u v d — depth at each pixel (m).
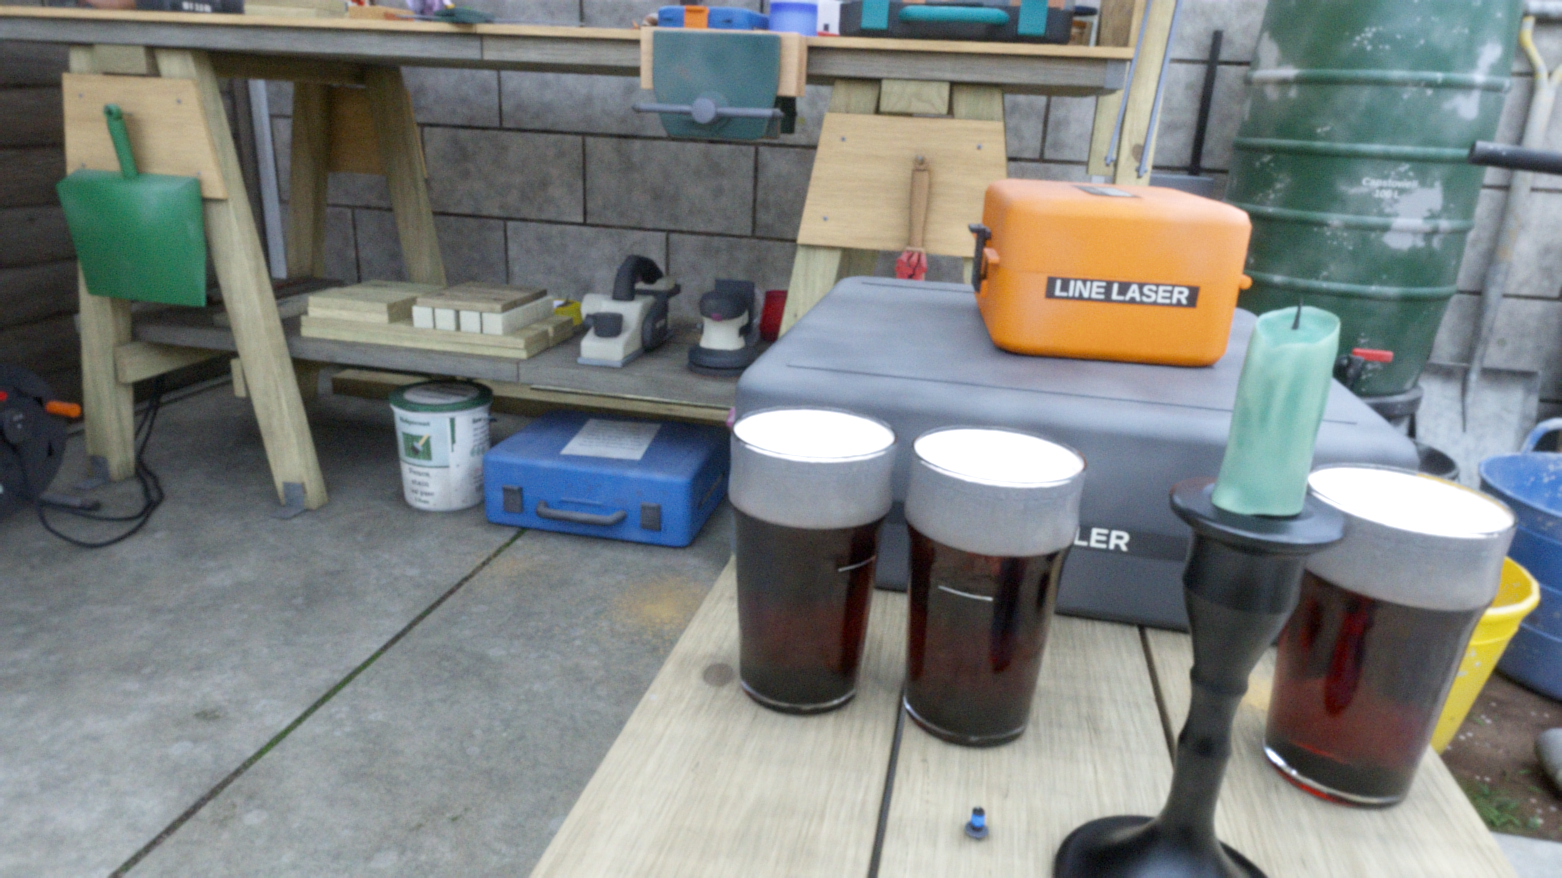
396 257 2.678
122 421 1.903
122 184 1.648
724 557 1.743
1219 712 0.366
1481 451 2.137
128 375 1.848
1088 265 0.688
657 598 1.588
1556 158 1.489
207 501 1.864
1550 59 1.987
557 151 2.490
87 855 1.008
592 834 0.427
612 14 2.358
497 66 1.801
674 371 1.709
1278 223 1.805
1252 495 0.335
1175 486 0.361
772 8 1.496
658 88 1.334
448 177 2.574
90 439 1.910
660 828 0.433
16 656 1.343
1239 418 0.336
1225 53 2.107
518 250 2.595
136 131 1.667
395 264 2.686
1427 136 1.664
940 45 1.332
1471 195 1.736
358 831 1.060
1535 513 1.378
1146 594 0.613
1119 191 0.779
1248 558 0.335
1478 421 2.147
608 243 2.536
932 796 0.462
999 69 1.340
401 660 1.380
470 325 1.742
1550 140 2.029
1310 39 1.718
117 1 1.632
